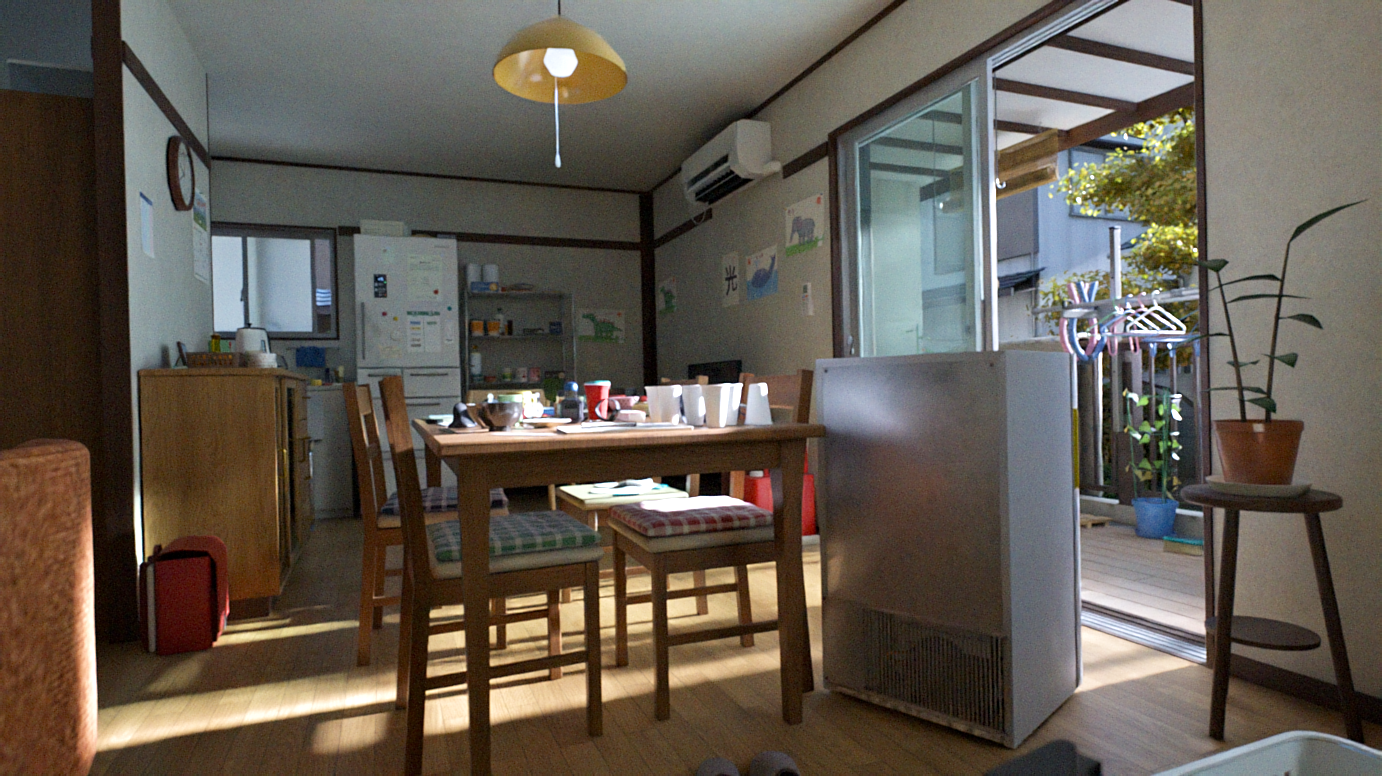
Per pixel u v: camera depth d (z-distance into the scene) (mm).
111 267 2417
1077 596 1856
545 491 5730
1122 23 3157
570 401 2012
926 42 2968
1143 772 1480
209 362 2658
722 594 2819
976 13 2717
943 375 1648
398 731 1739
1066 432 1814
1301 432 1619
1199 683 1900
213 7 3039
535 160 5160
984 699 1655
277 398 2995
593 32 2119
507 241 5622
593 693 1686
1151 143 6837
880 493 1764
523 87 2353
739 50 3544
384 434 4647
